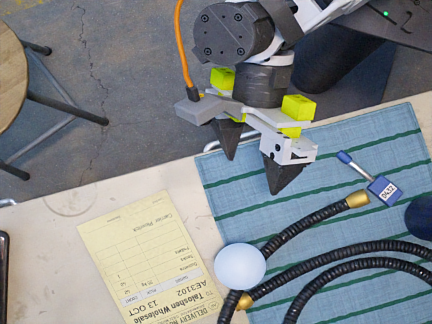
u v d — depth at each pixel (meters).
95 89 1.746
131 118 1.742
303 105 0.622
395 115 0.838
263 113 0.638
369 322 0.825
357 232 0.831
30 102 1.744
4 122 1.123
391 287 0.827
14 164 1.736
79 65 1.749
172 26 1.754
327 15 0.553
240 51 0.552
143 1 1.757
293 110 0.630
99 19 1.754
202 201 0.835
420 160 0.835
